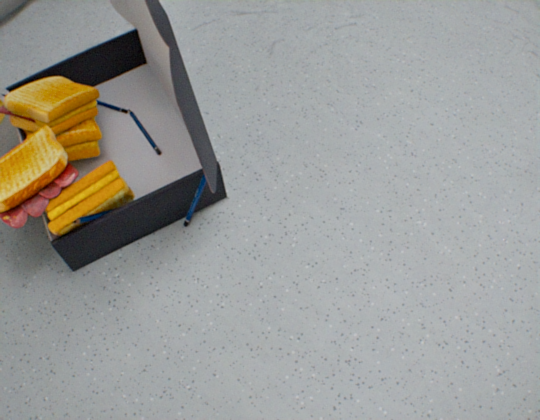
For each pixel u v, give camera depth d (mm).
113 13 1013
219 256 725
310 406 617
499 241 706
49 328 687
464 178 761
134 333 677
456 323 654
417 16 947
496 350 632
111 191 653
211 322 679
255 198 767
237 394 630
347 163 787
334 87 865
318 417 610
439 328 653
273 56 911
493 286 674
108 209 707
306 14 965
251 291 697
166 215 733
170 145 825
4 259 745
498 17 939
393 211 741
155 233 750
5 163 680
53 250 747
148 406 628
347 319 668
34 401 637
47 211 641
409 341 648
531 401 595
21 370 659
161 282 711
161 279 713
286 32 942
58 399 637
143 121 855
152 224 733
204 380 641
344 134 815
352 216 742
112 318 689
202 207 760
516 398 599
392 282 689
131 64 909
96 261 734
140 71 916
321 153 799
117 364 657
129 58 897
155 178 796
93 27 996
